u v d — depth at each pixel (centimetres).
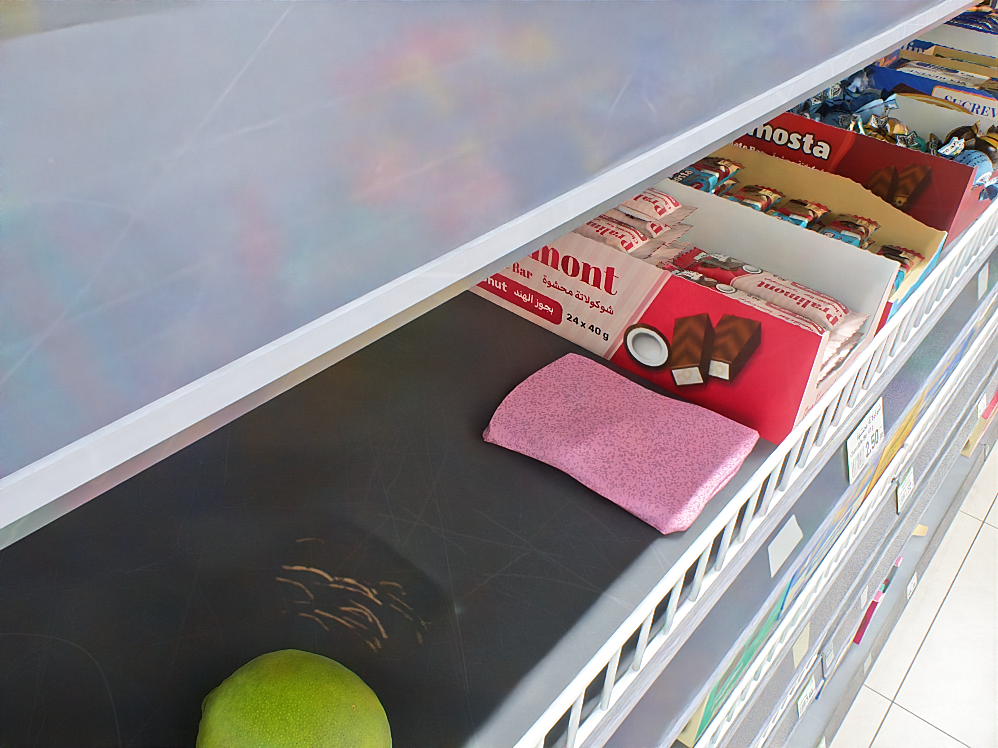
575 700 31.1
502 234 11.4
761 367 47.7
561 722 34.5
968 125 73.8
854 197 68.9
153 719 33.7
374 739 29.0
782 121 73.9
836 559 81.3
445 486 45.0
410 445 47.4
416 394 51.1
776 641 70.6
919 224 66.8
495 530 42.7
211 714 28.9
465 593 39.4
